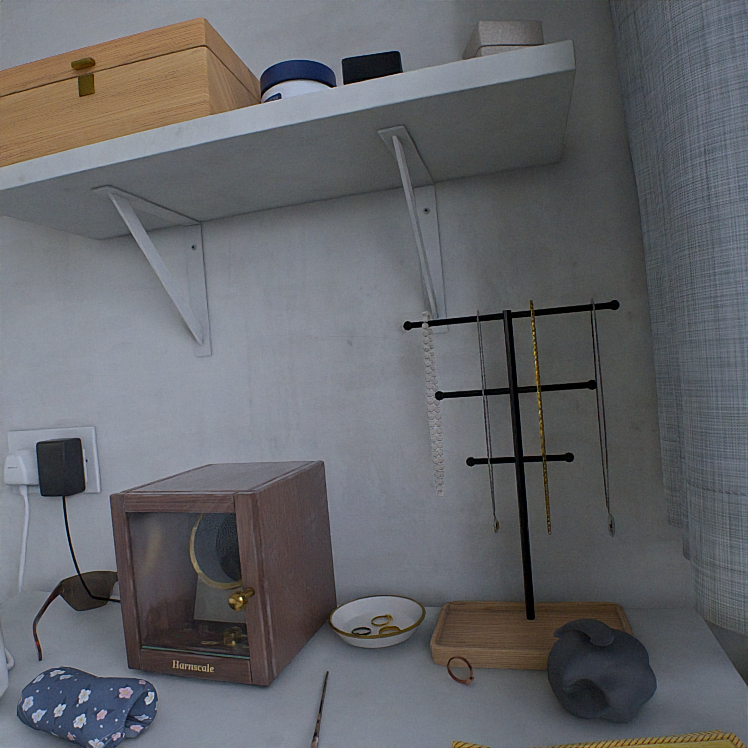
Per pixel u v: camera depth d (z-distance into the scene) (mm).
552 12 573
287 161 512
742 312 250
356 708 428
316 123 438
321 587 572
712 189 257
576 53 568
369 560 638
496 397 598
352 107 422
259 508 471
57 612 661
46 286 743
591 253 570
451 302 608
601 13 561
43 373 748
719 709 381
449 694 437
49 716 405
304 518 548
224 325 677
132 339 710
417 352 618
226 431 680
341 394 642
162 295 697
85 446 726
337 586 649
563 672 387
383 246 625
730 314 253
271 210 658
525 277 588
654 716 382
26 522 735
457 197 603
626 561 569
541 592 591
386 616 572
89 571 737
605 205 566
